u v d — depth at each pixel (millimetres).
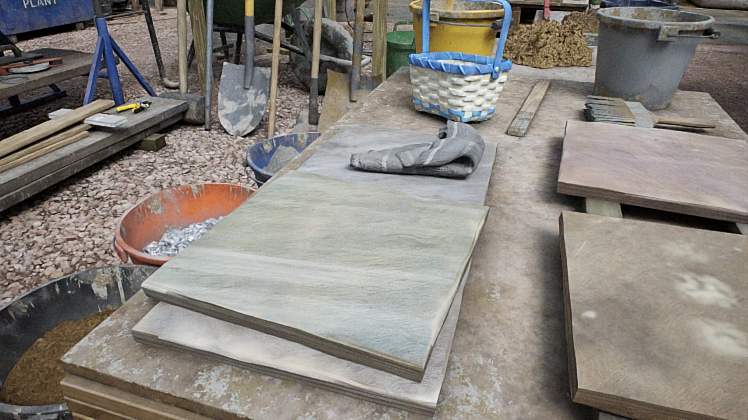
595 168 729
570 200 736
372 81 2046
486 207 626
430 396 402
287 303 460
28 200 1668
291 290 477
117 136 1867
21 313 810
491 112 1023
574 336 422
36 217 1558
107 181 1793
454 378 441
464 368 451
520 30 1699
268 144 1429
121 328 490
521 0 2873
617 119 960
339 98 2094
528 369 451
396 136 900
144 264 945
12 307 798
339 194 651
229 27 2614
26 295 815
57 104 2544
